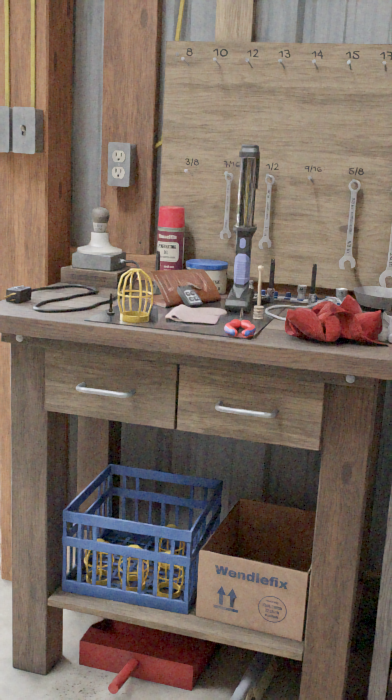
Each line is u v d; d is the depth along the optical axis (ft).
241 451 7.204
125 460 7.559
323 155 6.280
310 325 4.913
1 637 6.651
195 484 6.742
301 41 6.369
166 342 5.047
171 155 6.623
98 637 6.354
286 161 6.370
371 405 5.021
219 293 6.438
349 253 6.294
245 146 5.592
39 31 6.294
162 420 5.380
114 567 6.533
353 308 5.192
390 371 4.688
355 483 5.160
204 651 6.325
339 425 5.107
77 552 6.344
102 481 6.727
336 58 6.101
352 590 5.324
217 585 5.795
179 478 6.767
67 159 6.851
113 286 6.491
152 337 5.066
